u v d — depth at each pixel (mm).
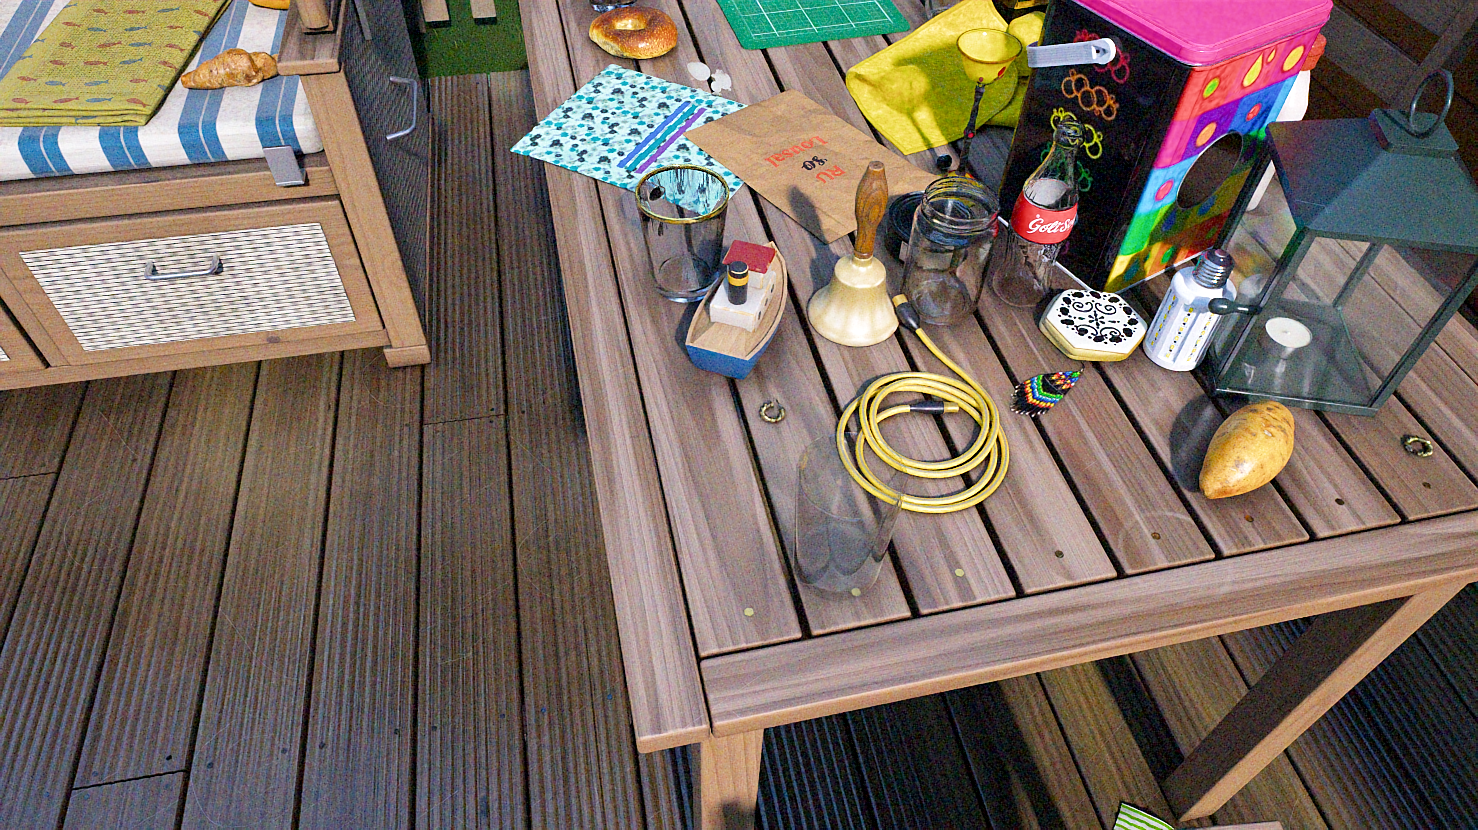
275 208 1531
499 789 1317
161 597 1500
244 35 1633
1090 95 814
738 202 981
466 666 1435
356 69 1511
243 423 1733
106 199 1475
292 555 1555
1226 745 1173
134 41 1574
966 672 648
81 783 1311
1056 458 780
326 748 1350
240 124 1465
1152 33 740
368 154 1494
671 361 832
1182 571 702
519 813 1296
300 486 1646
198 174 1486
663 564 698
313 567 1541
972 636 665
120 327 1637
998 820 1302
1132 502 742
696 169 849
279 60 1358
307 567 1541
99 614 1480
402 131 1702
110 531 1577
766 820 1296
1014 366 836
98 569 1530
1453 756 1373
